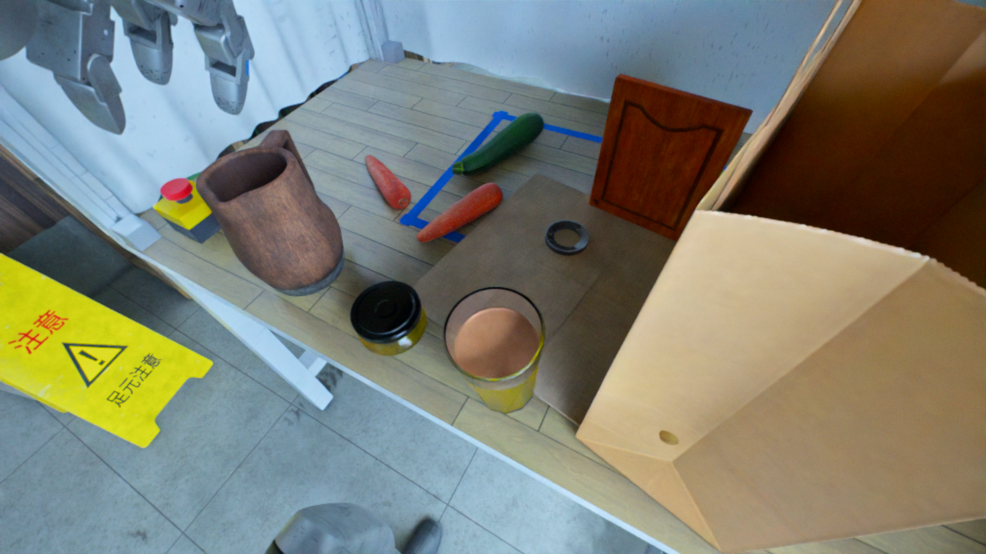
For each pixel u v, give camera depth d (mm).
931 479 169
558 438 426
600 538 1034
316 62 890
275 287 532
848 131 351
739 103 716
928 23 282
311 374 1135
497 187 624
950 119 307
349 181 703
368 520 563
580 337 493
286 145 520
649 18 704
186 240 631
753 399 236
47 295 1009
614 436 369
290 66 823
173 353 1271
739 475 279
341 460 1177
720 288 189
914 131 322
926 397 158
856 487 203
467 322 382
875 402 176
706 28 679
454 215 595
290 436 1226
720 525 332
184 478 1165
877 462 187
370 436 1216
